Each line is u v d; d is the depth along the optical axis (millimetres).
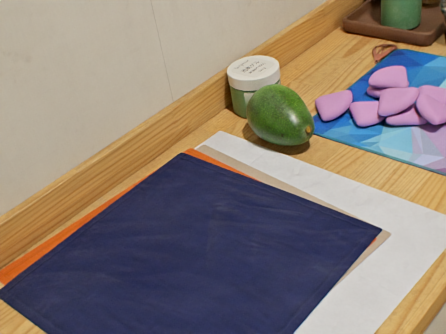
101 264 641
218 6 807
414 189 666
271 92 740
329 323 540
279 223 649
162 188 729
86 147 717
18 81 625
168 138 795
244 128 814
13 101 627
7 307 617
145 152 772
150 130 766
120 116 741
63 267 646
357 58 920
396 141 737
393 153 719
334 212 650
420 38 909
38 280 636
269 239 632
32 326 592
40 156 673
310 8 962
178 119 797
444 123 751
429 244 597
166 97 789
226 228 655
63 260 655
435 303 551
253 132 803
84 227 693
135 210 703
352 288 568
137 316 576
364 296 558
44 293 620
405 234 613
